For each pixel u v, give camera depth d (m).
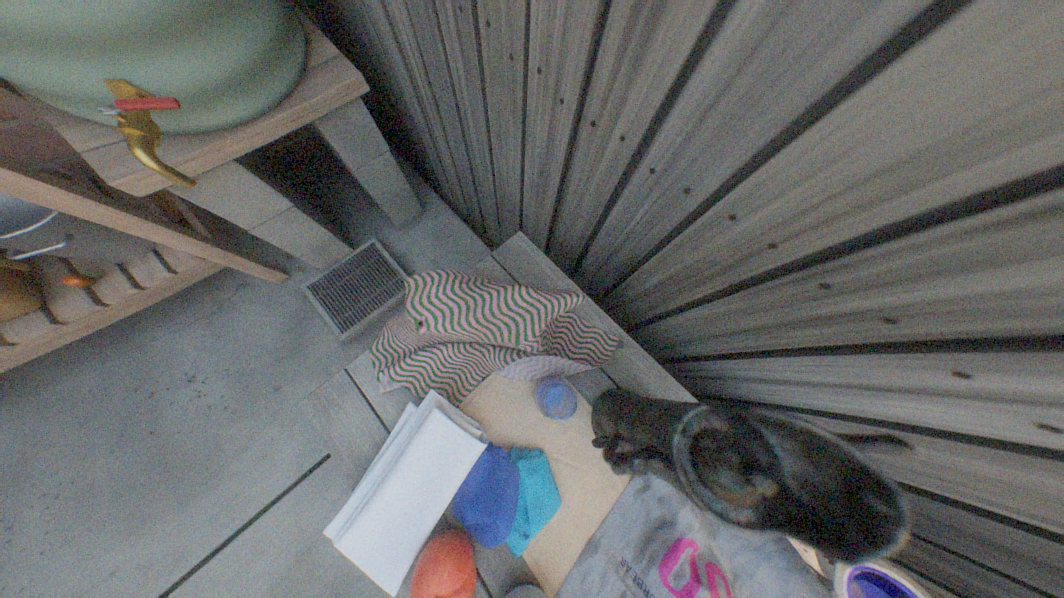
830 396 0.390
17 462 0.960
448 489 0.377
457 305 0.367
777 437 0.243
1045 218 0.202
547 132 0.451
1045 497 0.319
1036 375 0.254
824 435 0.207
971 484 0.355
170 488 0.925
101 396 1.007
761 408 0.223
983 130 0.192
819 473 0.223
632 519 0.413
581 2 0.294
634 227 0.441
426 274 0.382
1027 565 0.388
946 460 0.352
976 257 0.226
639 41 0.276
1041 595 0.411
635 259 0.495
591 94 0.348
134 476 0.938
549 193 0.567
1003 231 0.212
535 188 0.597
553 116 0.418
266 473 0.928
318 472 0.925
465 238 1.186
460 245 1.176
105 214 0.711
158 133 0.541
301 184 1.255
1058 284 0.216
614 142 0.365
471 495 0.404
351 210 1.228
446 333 0.373
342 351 1.041
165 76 0.545
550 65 0.366
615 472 0.271
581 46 0.320
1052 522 0.334
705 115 0.271
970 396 0.289
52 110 0.634
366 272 1.134
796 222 0.276
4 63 0.531
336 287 1.066
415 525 0.379
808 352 0.374
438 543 0.366
